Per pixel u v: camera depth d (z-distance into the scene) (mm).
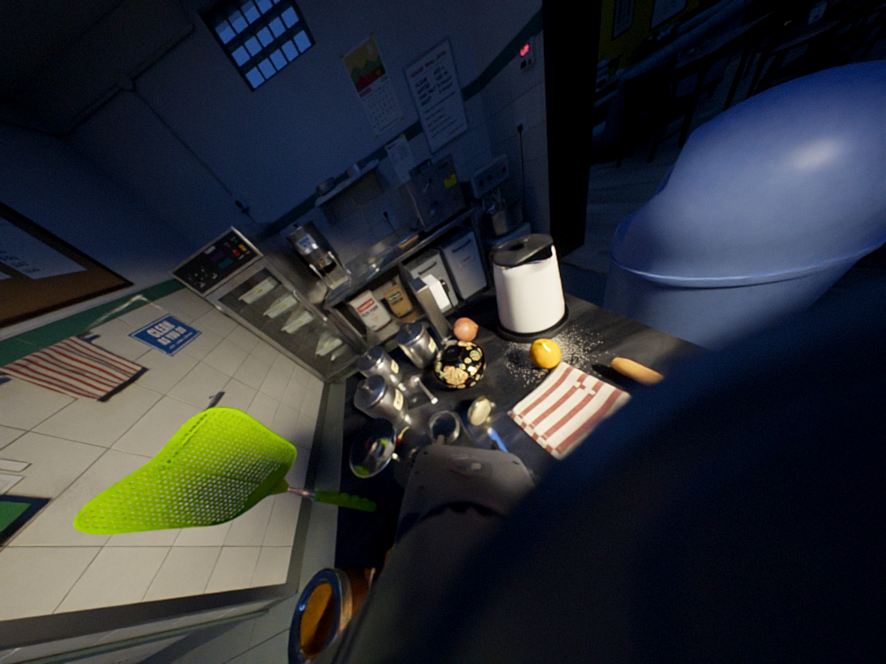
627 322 420
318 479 1557
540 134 1483
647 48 4276
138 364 1032
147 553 768
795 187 376
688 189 469
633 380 347
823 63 2179
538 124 1458
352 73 1490
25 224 946
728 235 447
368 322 2239
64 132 1281
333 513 1316
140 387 993
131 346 1045
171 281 1412
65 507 680
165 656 1043
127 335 1052
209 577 865
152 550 780
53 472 694
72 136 1310
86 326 945
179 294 1413
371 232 2097
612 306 794
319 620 273
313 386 2141
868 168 340
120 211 1371
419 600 56
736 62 3371
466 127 1834
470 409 388
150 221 1525
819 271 434
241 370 1514
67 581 623
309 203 1827
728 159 421
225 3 1235
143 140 1395
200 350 1334
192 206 1635
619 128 2783
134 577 720
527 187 1847
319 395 2148
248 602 926
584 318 473
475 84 1703
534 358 408
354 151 1726
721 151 430
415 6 1406
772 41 2133
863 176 344
